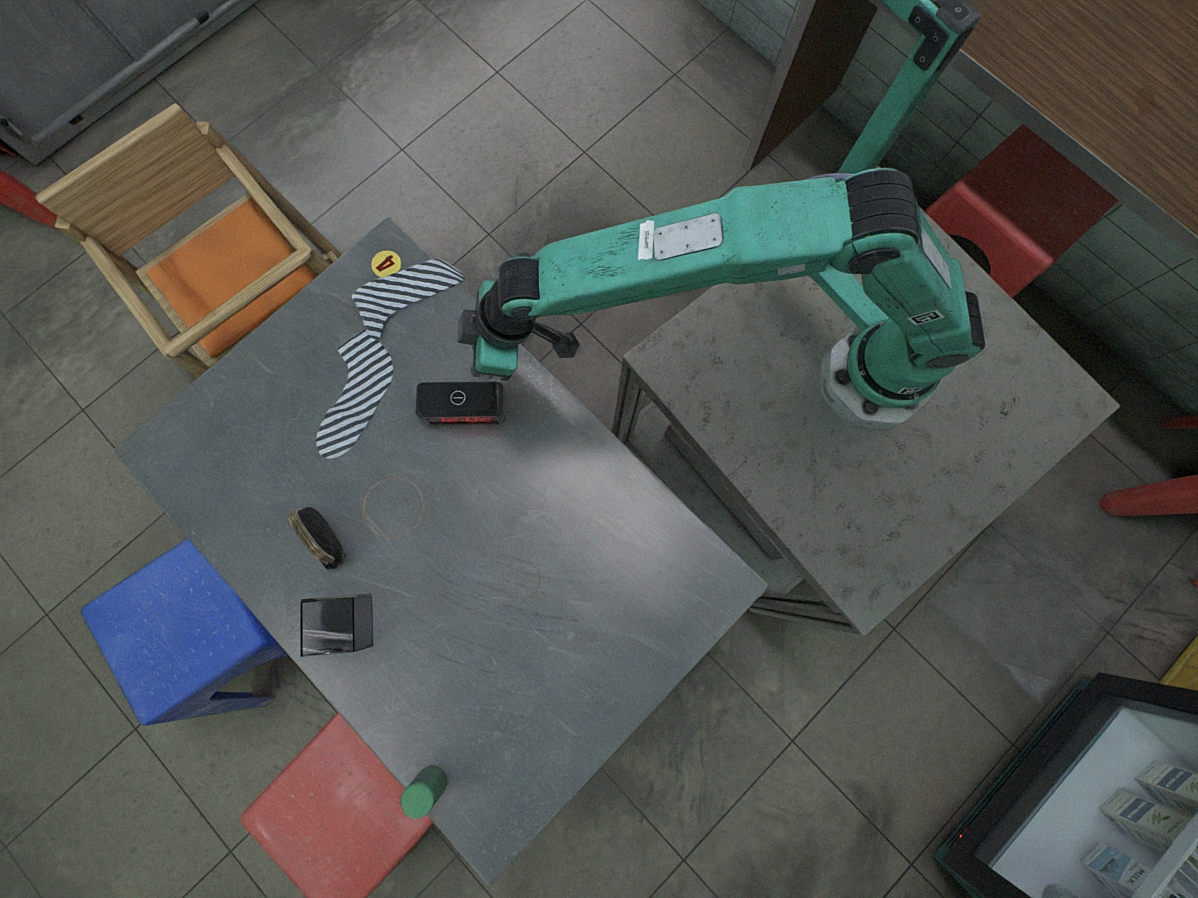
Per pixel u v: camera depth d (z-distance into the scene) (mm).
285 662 1632
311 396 1023
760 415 1028
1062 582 1667
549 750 918
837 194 545
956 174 1767
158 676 1190
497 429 1011
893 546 987
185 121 1082
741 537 1543
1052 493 1713
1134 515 1701
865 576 978
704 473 1523
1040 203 1377
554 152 1918
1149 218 1064
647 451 1585
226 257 1251
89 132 1935
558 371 1783
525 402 1020
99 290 1834
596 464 1000
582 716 927
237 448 1007
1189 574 1671
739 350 1050
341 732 1170
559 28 2004
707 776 1577
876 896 1525
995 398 1033
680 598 959
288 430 1012
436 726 925
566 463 1000
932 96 1656
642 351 1050
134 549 1689
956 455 1014
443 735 923
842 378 983
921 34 609
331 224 1873
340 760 1161
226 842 1551
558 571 968
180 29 1895
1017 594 1662
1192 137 1065
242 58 1985
